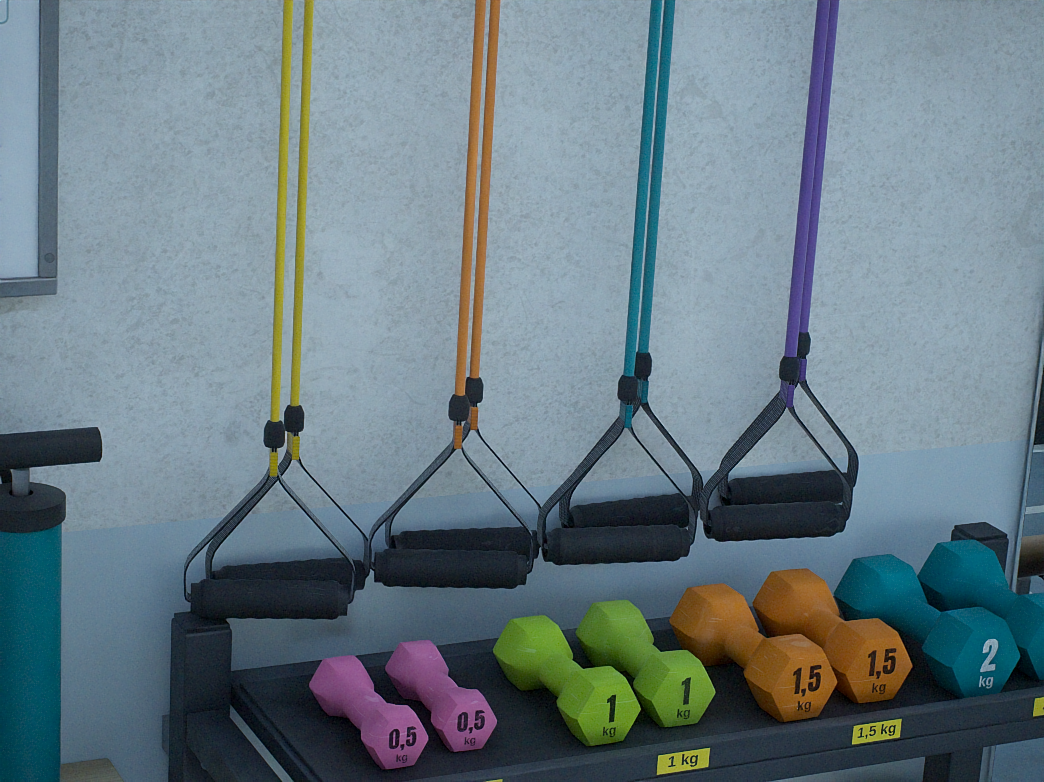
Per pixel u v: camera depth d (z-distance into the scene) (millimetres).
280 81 1941
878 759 1967
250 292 1981
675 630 2090
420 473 2095
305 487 2052
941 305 2279
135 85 1892
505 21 2009
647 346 2123
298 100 1952
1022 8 2222
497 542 2092
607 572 2205
